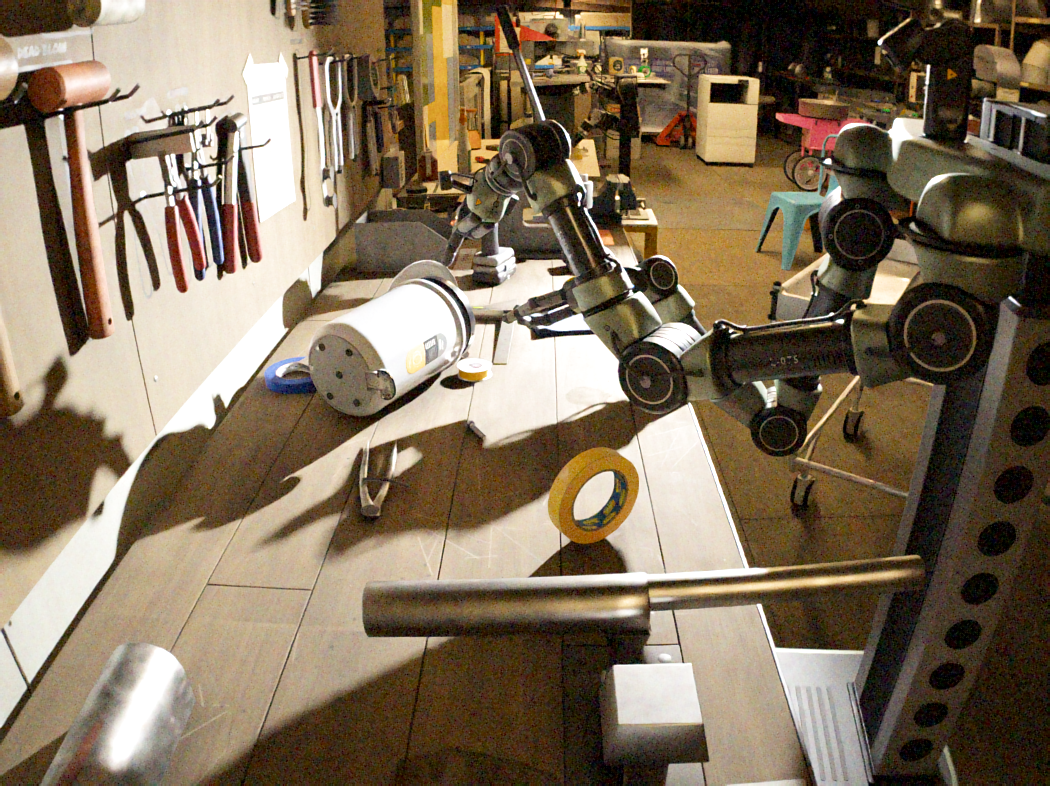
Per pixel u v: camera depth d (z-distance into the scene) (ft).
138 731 1.985
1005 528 3.374
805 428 4.403
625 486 3.111
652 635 2.640
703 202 22.457
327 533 3.197
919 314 2.580
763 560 7.571
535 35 26.886
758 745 2.181
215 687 2.402
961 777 5.011
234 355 4.449
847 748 4.448
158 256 3.251
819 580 2.138
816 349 2.960
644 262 4.374
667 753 1.693
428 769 2.139
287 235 5.035
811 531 7.977
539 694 2.407
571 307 4.317
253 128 4.316
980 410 3.323
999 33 22.564
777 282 7.057
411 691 2.418
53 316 2.467
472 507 3.370
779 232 19.412
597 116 12.864
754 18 41.212
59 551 2.484
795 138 34.143
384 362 3.895
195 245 3.294
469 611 2.170
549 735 2.254
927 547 3.863
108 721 1.947
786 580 2.147
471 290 6.013
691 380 3.275
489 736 2.253
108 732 1.917
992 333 2.463
